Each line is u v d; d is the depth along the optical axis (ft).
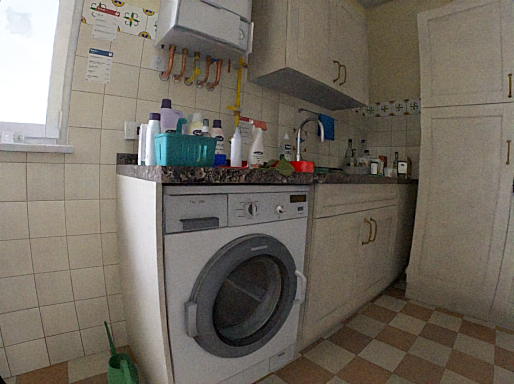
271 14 4.181
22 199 2.547
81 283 3.097
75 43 3.078
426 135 5.146
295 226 3.251
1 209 2.390
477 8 4.080
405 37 6.923
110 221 3.360
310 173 3.012
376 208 4.722
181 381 2.288
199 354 2.425
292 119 5.678
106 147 3.239
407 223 6.222
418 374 3.104
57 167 2.818
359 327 4.526
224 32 3.362
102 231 3.288
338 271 3.963
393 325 4.509
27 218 2.599
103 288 3.316
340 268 3.995
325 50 4.582
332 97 5.452
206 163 2.355
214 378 2.578
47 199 2.759
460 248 4.606
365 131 8.088
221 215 2.486
